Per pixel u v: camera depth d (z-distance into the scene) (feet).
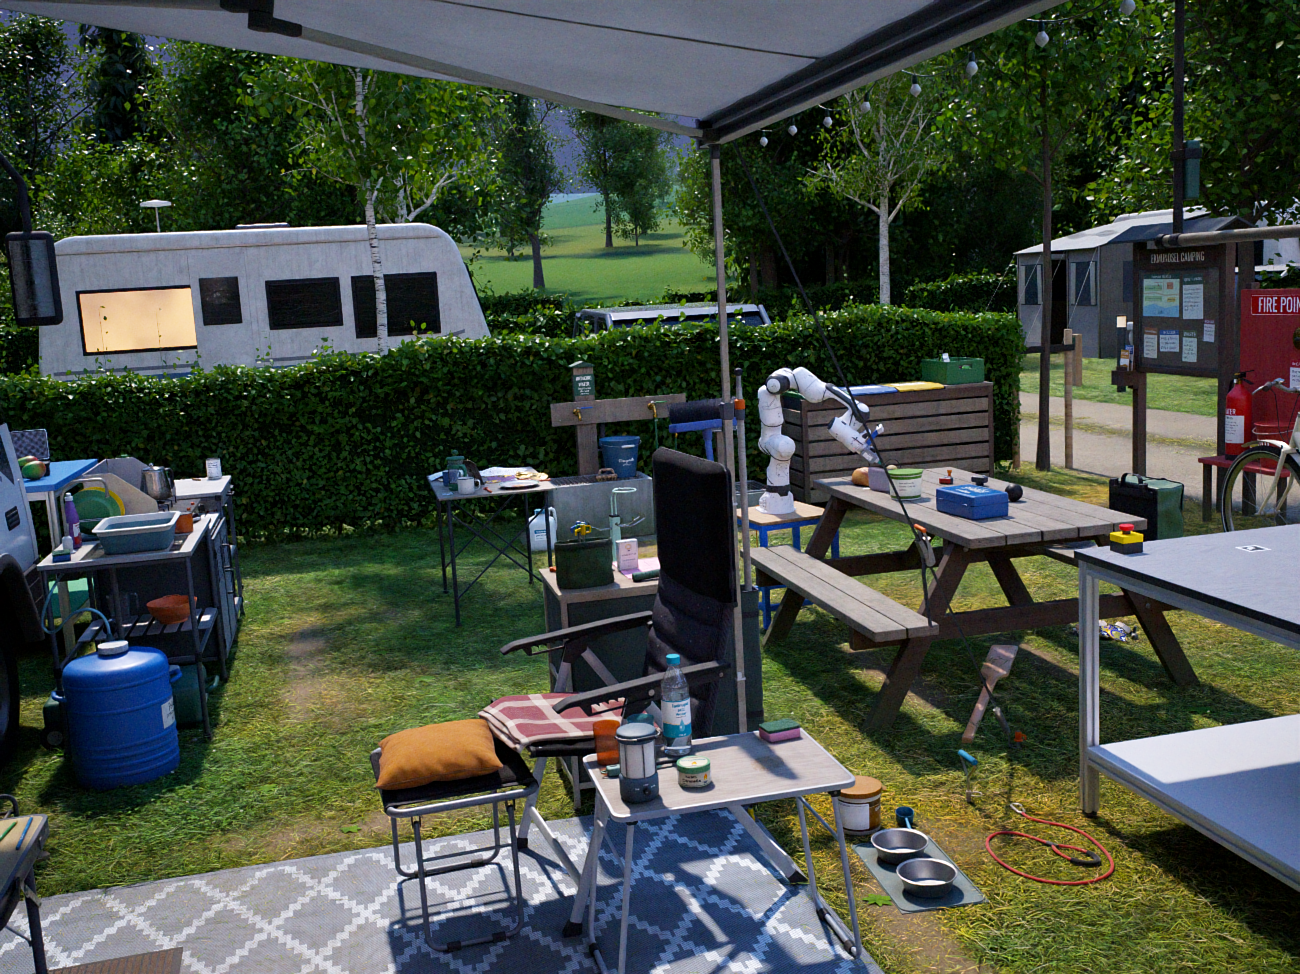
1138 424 30.337
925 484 19.064
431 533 30.386
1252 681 16.742
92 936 11.707
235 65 89.915
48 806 14.942
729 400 12.834
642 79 10.778
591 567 13.711
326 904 12.068
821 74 9.833
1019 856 12.254
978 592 22.236
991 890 11.607
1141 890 11.459
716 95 11.307
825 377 32.214
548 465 30.782
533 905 11.803
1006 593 16.612
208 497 21.196
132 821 14.098
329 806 14.414
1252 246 53.331
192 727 17.436
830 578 17.729
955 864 12.113
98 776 15.245
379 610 23.411
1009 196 123.789
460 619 22.243
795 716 16.443
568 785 14.661
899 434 30.598
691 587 12.093
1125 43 33.228
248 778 15.380
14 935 11.806
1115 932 10.771
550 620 14.635
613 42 9.530
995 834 12.707
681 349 31.047
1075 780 13.969
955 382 30.724
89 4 10.142
